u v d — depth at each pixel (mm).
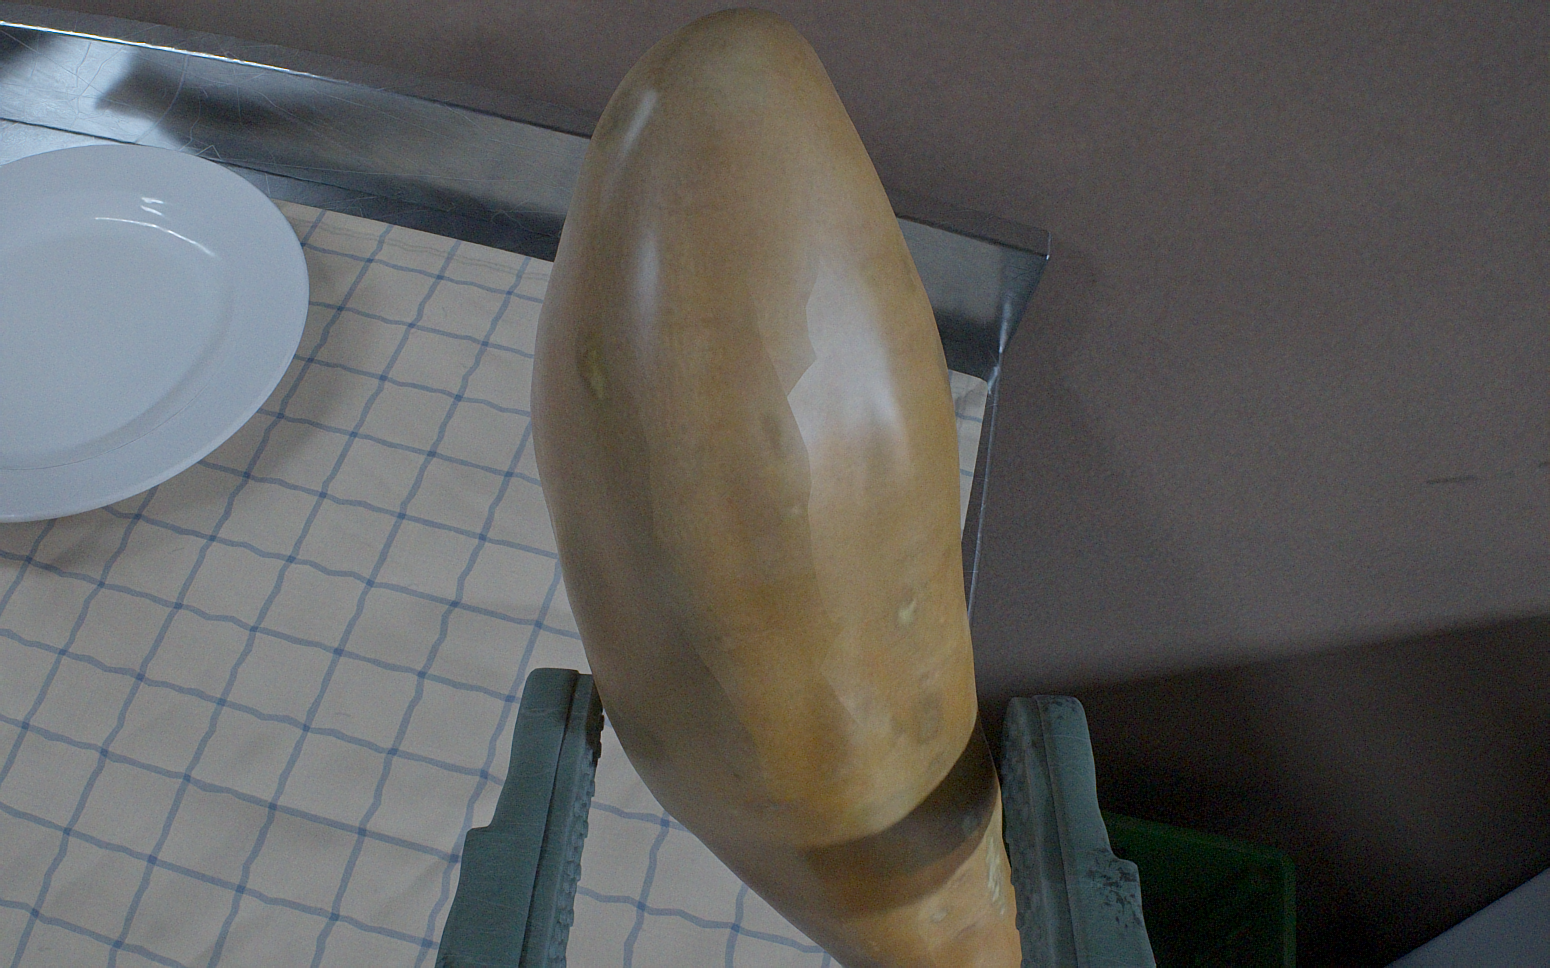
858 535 169
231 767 406
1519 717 788
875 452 165
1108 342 609
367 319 522
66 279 497
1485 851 937
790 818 191
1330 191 517
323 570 453
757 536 164
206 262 512
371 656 438
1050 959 173
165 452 444
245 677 424
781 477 160
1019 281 541
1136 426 649
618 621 180
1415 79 466
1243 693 819
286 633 437
